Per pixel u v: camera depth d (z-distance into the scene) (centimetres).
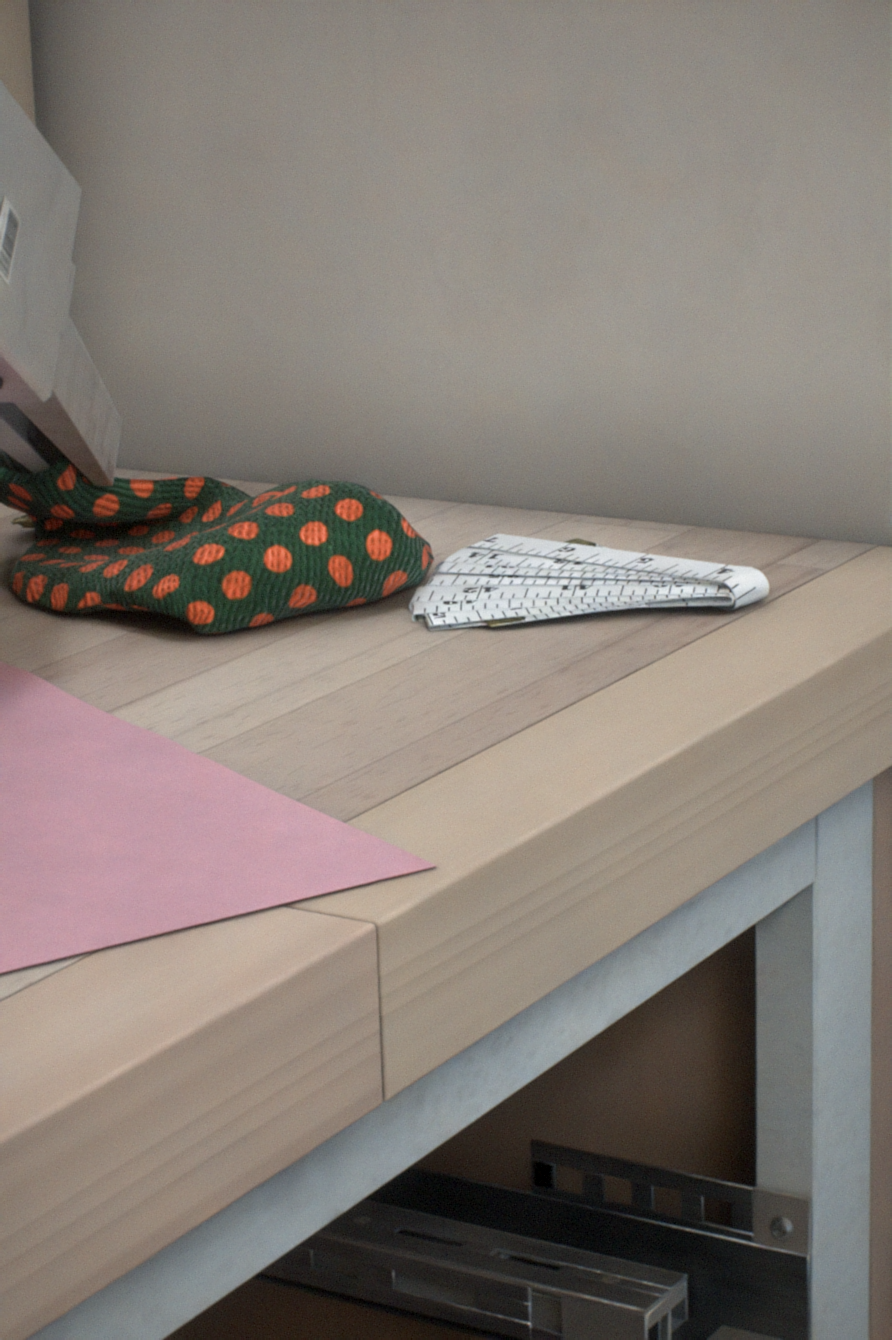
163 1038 55.4
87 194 101.7
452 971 63.5
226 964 58.9
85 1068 54.2
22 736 73.4
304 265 98.0
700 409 92.0
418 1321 98.4
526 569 85.2
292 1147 59.1
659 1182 89.8
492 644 80.5
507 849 65.0
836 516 90.6
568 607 82.4
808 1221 87.5
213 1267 61.8
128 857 64.8
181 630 82.8
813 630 80.8
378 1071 61.5
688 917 78.4
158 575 82.2
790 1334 88.8
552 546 86.7
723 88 89.1
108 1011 56.7
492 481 96.4
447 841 65.4
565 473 94.9
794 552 89.1
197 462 102.0
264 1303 101.6
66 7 100.3
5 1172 51.6
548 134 92.4
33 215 74.6
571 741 72.0
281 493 85.4
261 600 81.7
